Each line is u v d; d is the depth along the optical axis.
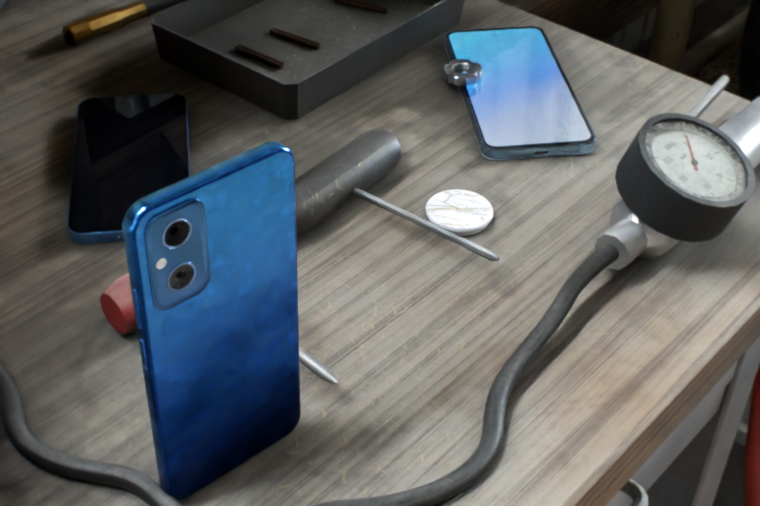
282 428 0.532
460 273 0.637
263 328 0.485
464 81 0.776
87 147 0.709
